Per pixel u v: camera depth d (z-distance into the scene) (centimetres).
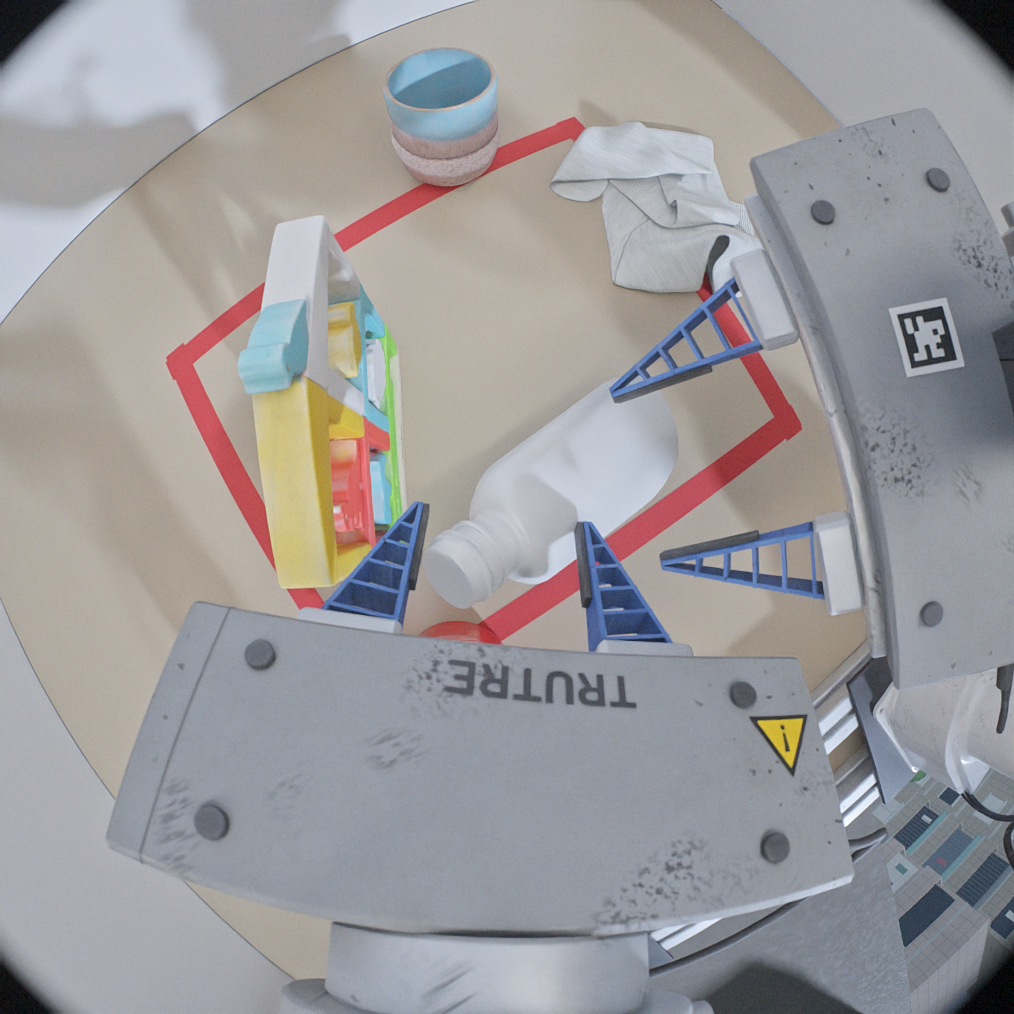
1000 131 18.5
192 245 33.2
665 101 34.7
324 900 5.6
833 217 8.2
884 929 127.1
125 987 18.8
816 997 127.1
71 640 33.5
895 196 7.3
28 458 32.7
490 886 6.2
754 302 11.6
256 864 5.8
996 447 7.3
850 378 9.1
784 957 123.4
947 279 7.2
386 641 9.3
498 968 5.0
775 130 35.4
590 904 6.1
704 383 35.6
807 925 123.0
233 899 34.9
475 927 5.7
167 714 7.2
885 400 8.7
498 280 34.6
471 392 34.8
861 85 29.1
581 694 9.0
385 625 11.9
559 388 35.1
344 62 33.1
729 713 9.0
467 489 35.0
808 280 9.2
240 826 6.2
